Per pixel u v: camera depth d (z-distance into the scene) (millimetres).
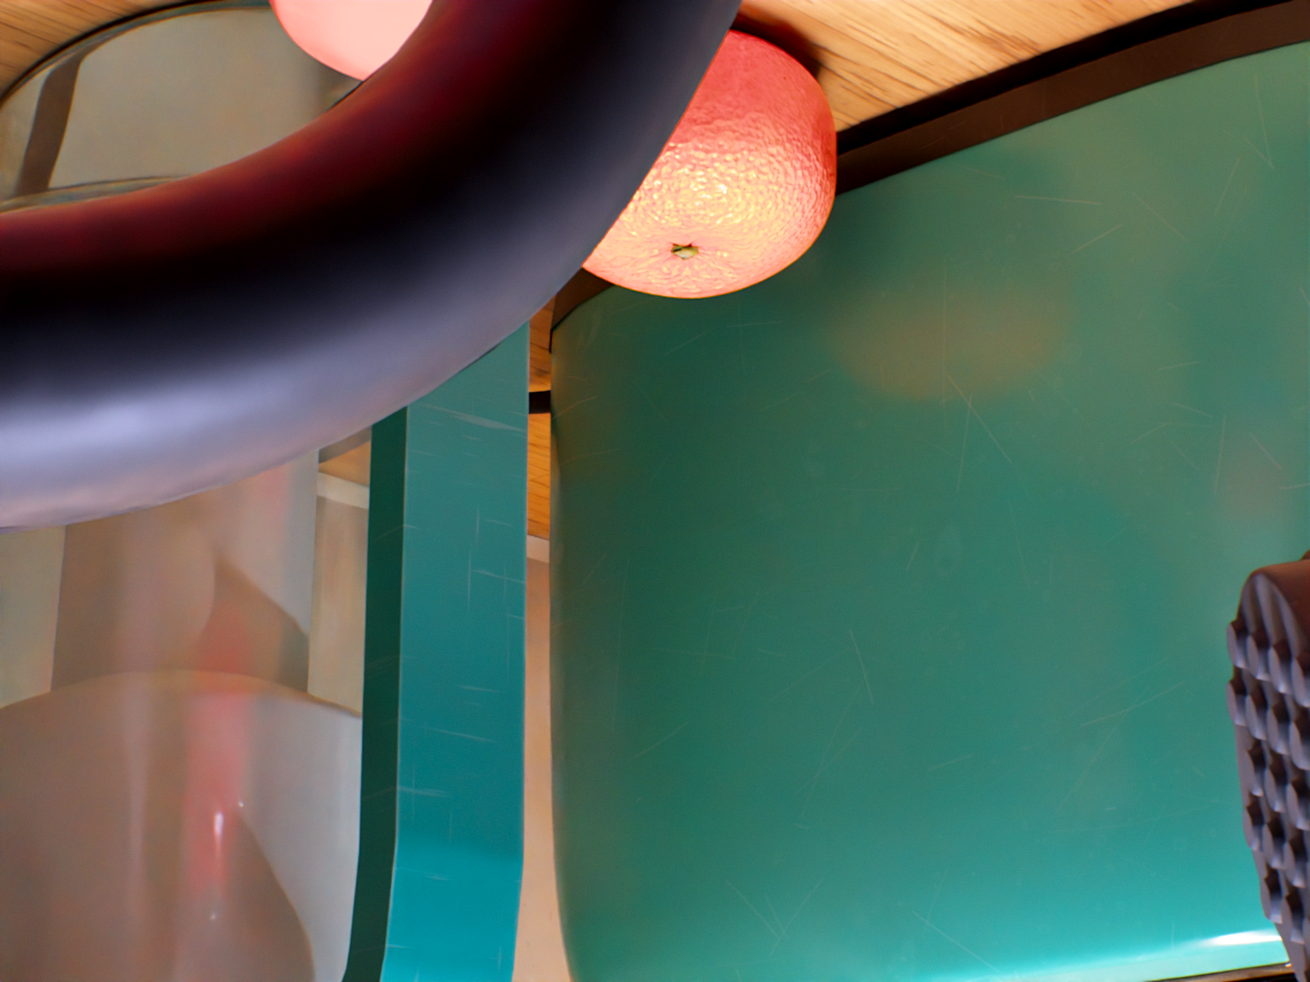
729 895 534
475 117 161
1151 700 471
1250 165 486
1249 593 143
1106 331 499
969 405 519
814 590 536
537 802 817
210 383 148
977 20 518
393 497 431
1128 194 503
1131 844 468
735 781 539
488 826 417
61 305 143
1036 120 524
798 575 540
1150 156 502
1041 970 482
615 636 577
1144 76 508
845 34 526
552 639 604
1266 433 469
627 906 556
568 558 601
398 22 401
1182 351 486
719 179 500
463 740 420
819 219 519
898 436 530
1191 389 482
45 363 142
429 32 170
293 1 400
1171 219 495
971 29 522
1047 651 490
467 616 428
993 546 506
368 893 410
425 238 157
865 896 509
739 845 534
